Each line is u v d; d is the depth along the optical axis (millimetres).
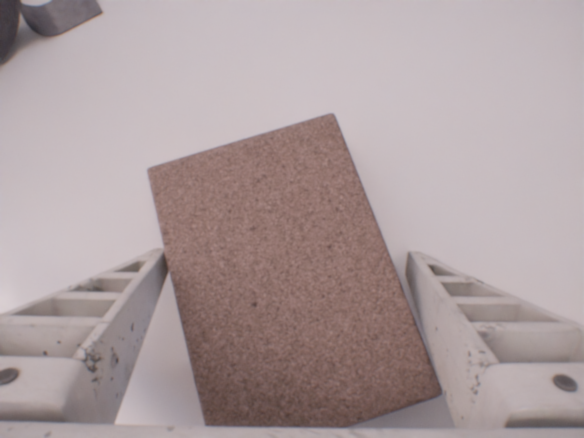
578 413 83
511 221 169
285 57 197
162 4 211
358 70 193
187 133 188
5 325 106
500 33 195
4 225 180
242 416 130
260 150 156
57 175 186
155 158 186
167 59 201
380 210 173
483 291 129
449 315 115
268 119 188
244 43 201
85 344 98
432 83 189
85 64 202
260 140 157
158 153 186
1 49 198
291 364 134
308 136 157
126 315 117
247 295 141
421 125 184
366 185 177
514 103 184
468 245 167
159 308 166
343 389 131
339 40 199
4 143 192
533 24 196
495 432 74
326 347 135
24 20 193
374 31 199
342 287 140
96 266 173
